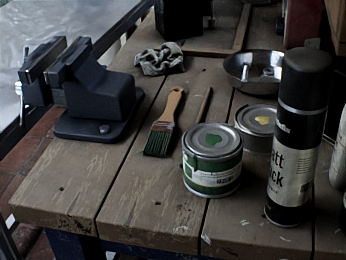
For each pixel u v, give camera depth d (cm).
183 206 58.8
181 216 57.3
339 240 52.2
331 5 41.2
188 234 54.7
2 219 79.4
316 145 47.1
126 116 74.4
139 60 92.6
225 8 120.9
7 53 104.4
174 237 55.3
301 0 88.9
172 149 69.2
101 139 70.7
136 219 57.2
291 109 44.7
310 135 45.7
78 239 64.5
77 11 126.2
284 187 50.8
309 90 42.3
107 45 113.8
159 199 60.1
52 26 117.3
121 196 60.9
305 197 52.0
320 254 51.5
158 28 106.7
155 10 105.4
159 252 64.8
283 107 45.4
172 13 98.9
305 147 46.6
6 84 90.9
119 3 129.7
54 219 59.9
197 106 79.2
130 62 95.2
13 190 189.6
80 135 71.4
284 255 52.8
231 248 54.2
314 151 47.5
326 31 97.3
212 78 87.6
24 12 129.4
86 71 72.7
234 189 60.4
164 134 70.5
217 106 78.9
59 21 120.2
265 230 54.5
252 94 81.8
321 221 55.0
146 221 56.8
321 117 44.7
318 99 43.0
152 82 87.3
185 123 75.0
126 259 156.6
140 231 56.3
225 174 57.4
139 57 92.6
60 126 73.5
